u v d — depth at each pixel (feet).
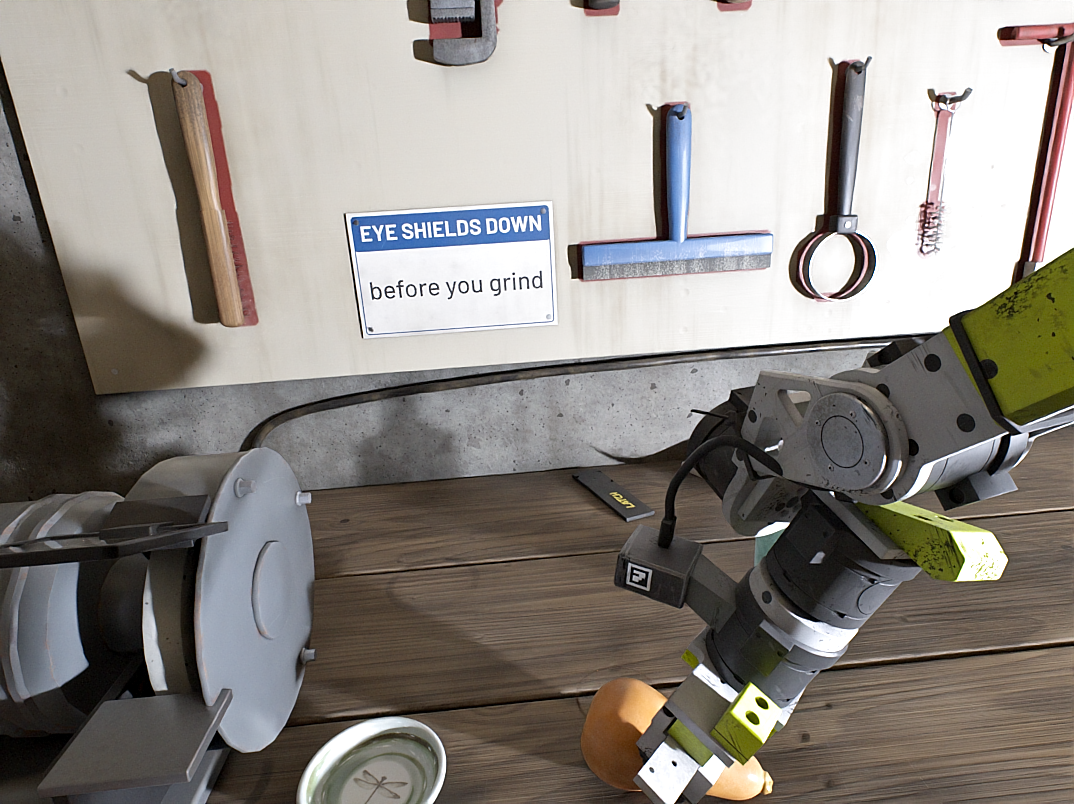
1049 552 2.112
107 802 1.021
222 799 1.392
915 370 0.764
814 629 1.029
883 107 2.575
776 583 1.107
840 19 2.465
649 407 2.965
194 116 2.291
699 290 2.748
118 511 1.045
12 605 1.043
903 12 2.474
